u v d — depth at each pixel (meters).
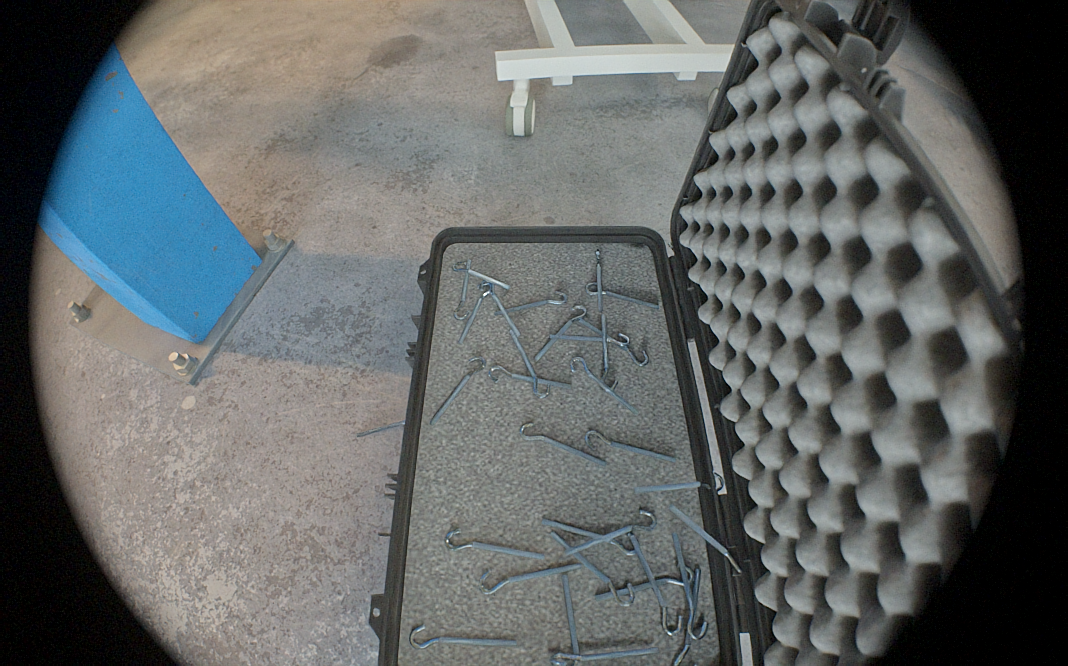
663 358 0.471
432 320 0.491
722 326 0.409
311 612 0.444
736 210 0.384
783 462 0.310
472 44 1.103
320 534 0.490
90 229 0.410
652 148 0.863
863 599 0.215
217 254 0.602
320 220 0.760
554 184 0.805
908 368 0.192
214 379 0.596
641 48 0.788
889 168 0.204
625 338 0.478
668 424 0.432
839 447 0.245
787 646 0.281
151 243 0.494
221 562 0.467
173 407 0.571
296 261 0.711
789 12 0.273
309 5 1.299
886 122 0.193
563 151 0.857
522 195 0.790
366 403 0.579
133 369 0.602
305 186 0.810
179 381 0.593
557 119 0.915
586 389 0.452
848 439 0.243
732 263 0.399
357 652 0.424
